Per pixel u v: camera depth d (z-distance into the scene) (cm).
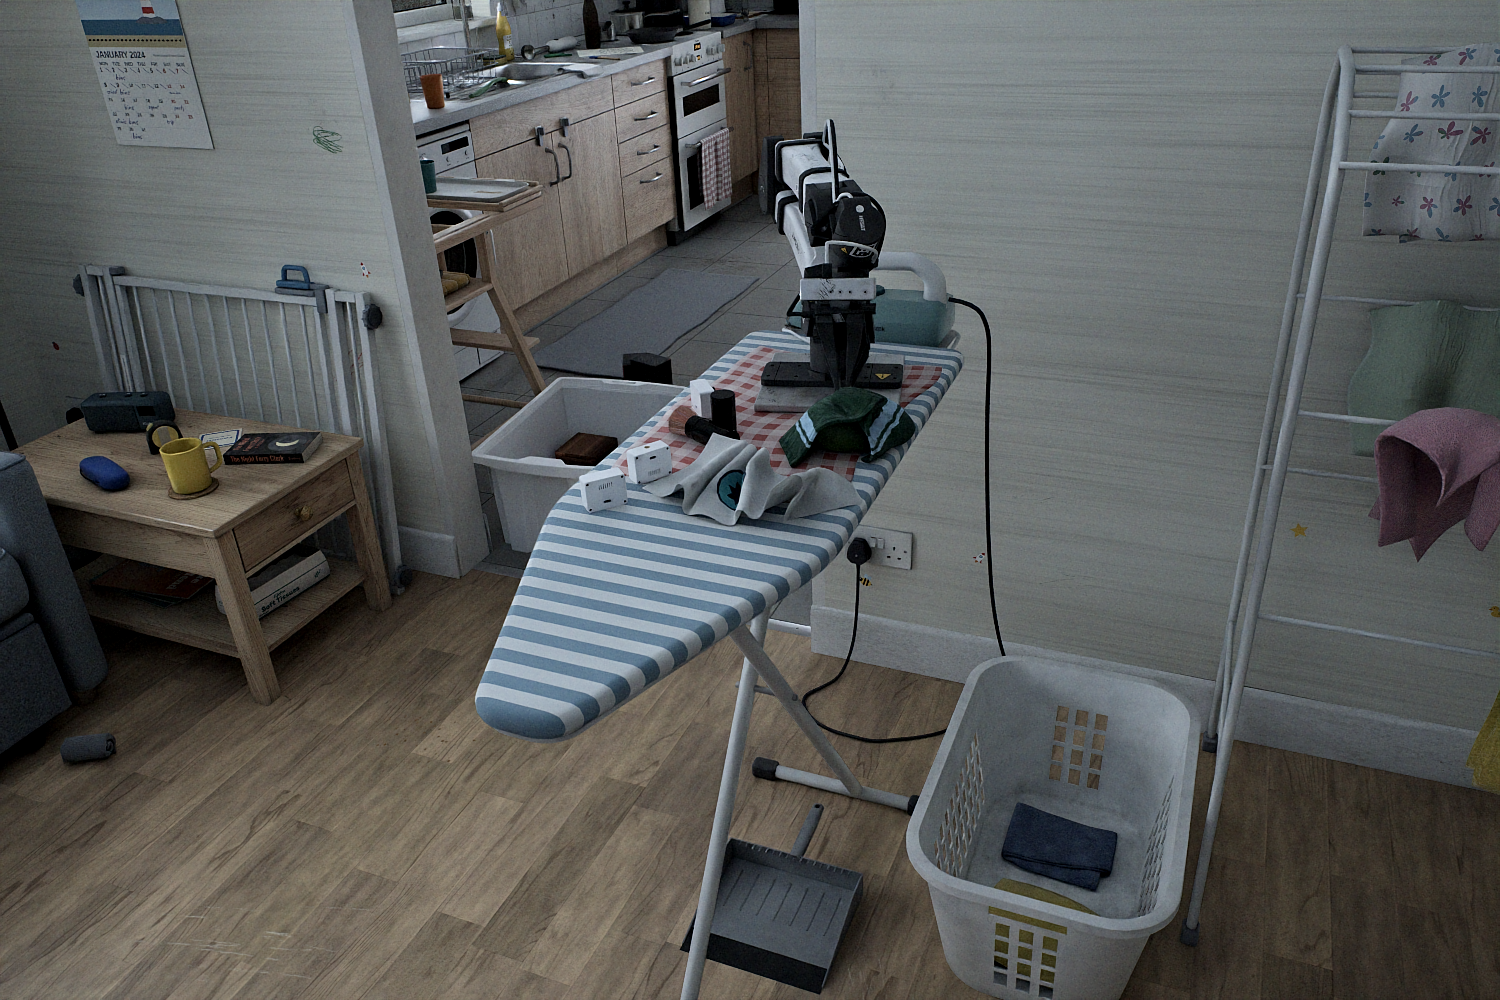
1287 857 198.2
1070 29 180.3
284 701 249.8
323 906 198.1
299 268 263.5
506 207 320.7
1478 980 175.0
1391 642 205.4
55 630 238.2
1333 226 129.9
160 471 250.6
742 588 119.0
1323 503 198.8
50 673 235.5
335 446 258.1
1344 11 165.4
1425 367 172.3
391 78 241.8
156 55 253.3
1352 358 186.3
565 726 102.5
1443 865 195.1
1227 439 200.2
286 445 253.9
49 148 280.1
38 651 232.2
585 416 334.8
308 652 265.8
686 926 190.8
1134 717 201.7
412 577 293.2
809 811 213.1
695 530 130.2
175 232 276.4
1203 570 213.1
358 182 248.2
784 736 232.2
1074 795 211.3
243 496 238.1
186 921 196.5
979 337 209.4
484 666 257.9
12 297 311.5
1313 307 134.2
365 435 272.9
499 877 202.2
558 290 469.5
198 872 206.4
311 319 272.1
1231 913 188.2
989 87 189.0
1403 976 176.2
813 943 186.1
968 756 197.0
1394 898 189.4
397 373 269.2
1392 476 137.0
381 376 271.7
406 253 254.3
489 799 219.8
